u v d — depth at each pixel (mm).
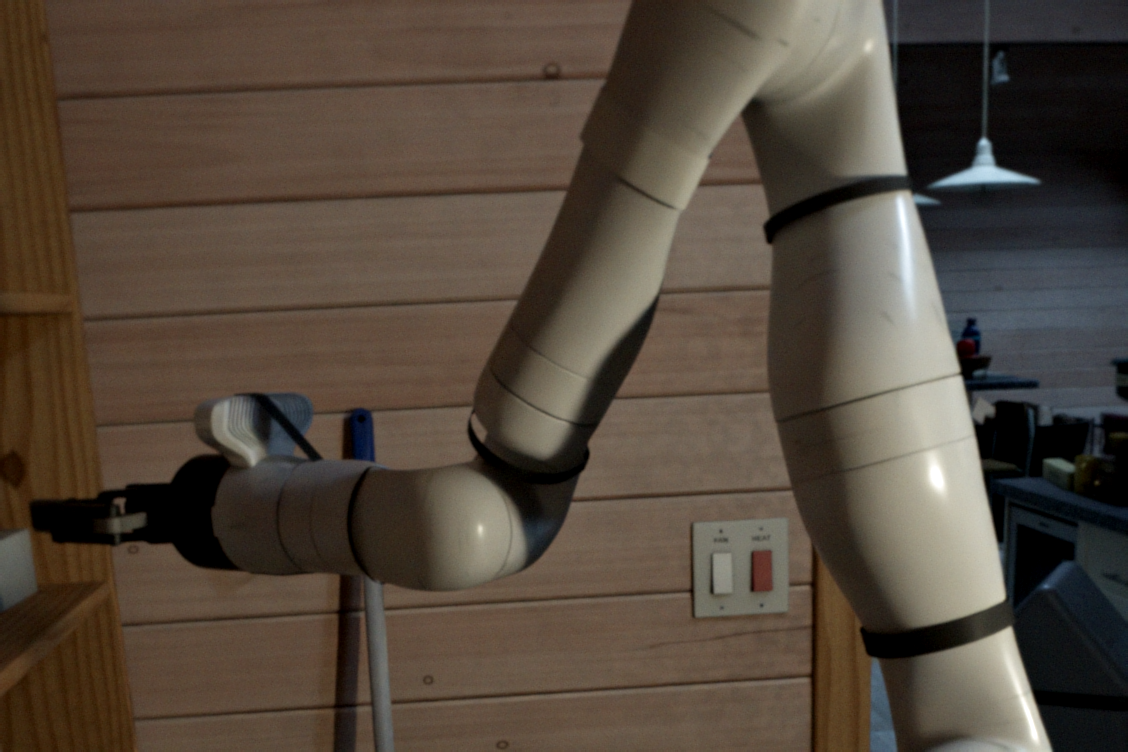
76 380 1613
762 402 1751
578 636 1814
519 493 823
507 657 1813
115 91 1585
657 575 1800
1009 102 8016
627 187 690
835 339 673
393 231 1655
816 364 677
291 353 1684
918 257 685
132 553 1733
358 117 1616
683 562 1799
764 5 628
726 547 1790
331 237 1651
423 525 794
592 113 693
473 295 1684
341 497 844
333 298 1670
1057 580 3059
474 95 1621
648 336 1716
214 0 1567
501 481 817
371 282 1669
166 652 1771
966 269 8681
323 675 1798
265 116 1607
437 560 797
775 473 1777
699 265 1698
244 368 1684
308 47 1590
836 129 698
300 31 1585
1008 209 8601
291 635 1780
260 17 1577
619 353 750
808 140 707
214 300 1659
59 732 1727
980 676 735
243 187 1626
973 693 740
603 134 688
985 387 5595
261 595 1762
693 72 652
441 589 817
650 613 1814
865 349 667
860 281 676
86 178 1608
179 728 1800
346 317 1678
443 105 1621
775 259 722
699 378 1736
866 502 682
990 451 6166
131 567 1738
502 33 1605
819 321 679
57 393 1615
